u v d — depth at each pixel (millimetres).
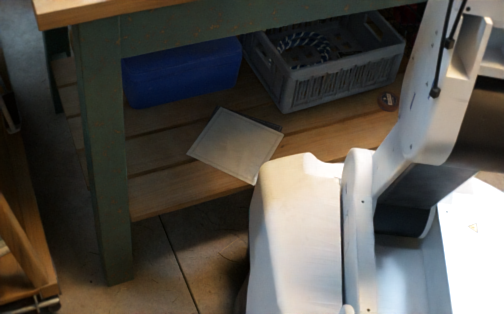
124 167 1183
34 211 1351
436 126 756
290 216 1177
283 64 1476
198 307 1448
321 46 1718
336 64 1512
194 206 1641
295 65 1680
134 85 1451
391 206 1150
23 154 1453
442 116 748
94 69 989
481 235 1198
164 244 1552
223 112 1544
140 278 1480
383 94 1635
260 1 1055
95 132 1086
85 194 1622
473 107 752
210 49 1505
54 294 1268
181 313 1432
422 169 951
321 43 1718
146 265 1506
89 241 1529
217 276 1510
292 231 1155
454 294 1023
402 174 996
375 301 999
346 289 1098
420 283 1156
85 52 957
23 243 1114
